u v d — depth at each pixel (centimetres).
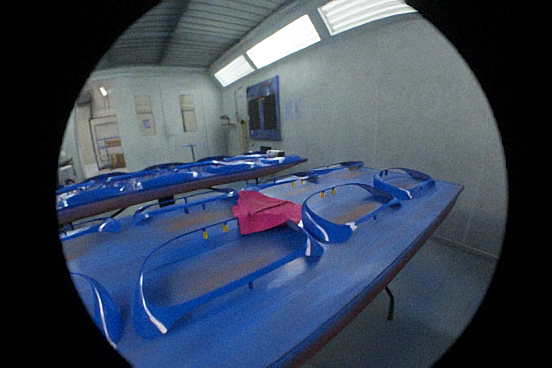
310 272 43.2
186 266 46.2
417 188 86.0
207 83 471.1
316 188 100.1
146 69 367.7
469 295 111.4
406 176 115.9
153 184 117.7
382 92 189.9
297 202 82.9
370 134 212.4
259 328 30.8
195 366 24.6
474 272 130.6
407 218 64.8
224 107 505.9
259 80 354.8
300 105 287.1
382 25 168.0
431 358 79.1
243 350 27.3
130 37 223.1
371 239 54.3
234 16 224.9
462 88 133.3
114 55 265.0
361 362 85.6
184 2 175.1
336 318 33.3
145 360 24.3
